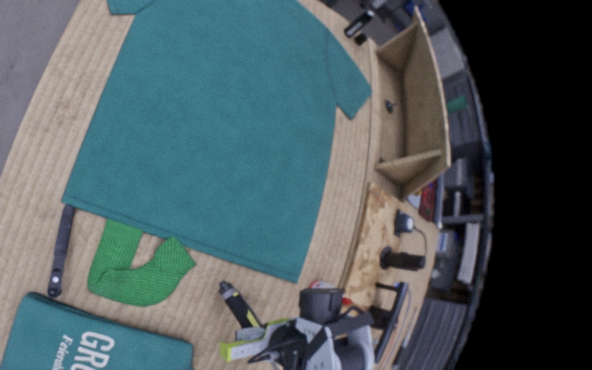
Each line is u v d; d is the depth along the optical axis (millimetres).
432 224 573
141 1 594
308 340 288
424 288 563
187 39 590
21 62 1474
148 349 530
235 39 590
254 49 589
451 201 1129
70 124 585
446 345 653
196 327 565
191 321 566
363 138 585
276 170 576
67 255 573
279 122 581
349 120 587
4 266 572
